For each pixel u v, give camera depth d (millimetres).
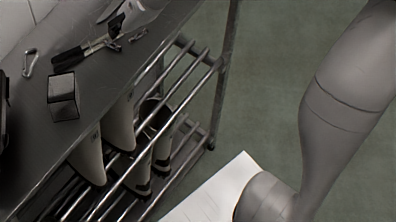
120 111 1197
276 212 631
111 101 1006
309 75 1984
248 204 660
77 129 995
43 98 1078
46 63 1137
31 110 1070
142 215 1758
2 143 941
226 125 1991
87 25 1161
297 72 2011
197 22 2361
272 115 1943
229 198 982
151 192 1749
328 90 513
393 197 1619
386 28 471
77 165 1348
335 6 2128
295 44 2091
